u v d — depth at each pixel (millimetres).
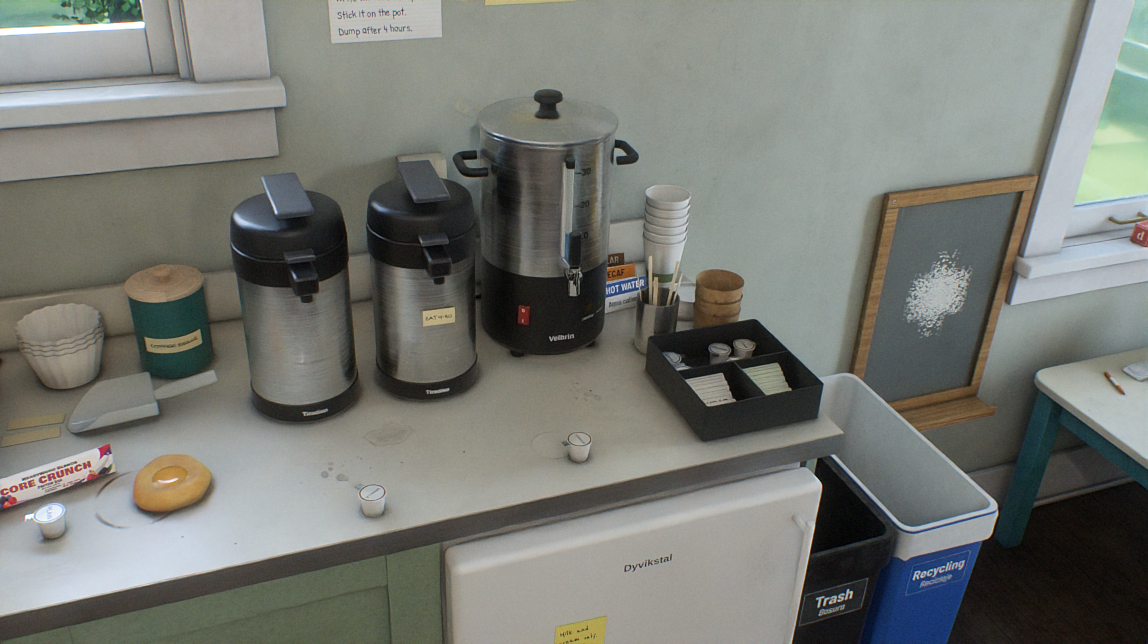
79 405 1459
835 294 2167
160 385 1510
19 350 1578
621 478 1362
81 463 1295
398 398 1504
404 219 1362
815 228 2061
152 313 1470
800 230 2049
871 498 1832
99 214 1544
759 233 2015
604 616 1436
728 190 1939
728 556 1470
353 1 1528
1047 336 2485
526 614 1377
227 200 1604
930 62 1966
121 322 1617
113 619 1200
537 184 1456
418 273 1397
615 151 1811
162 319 1476
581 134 1444
